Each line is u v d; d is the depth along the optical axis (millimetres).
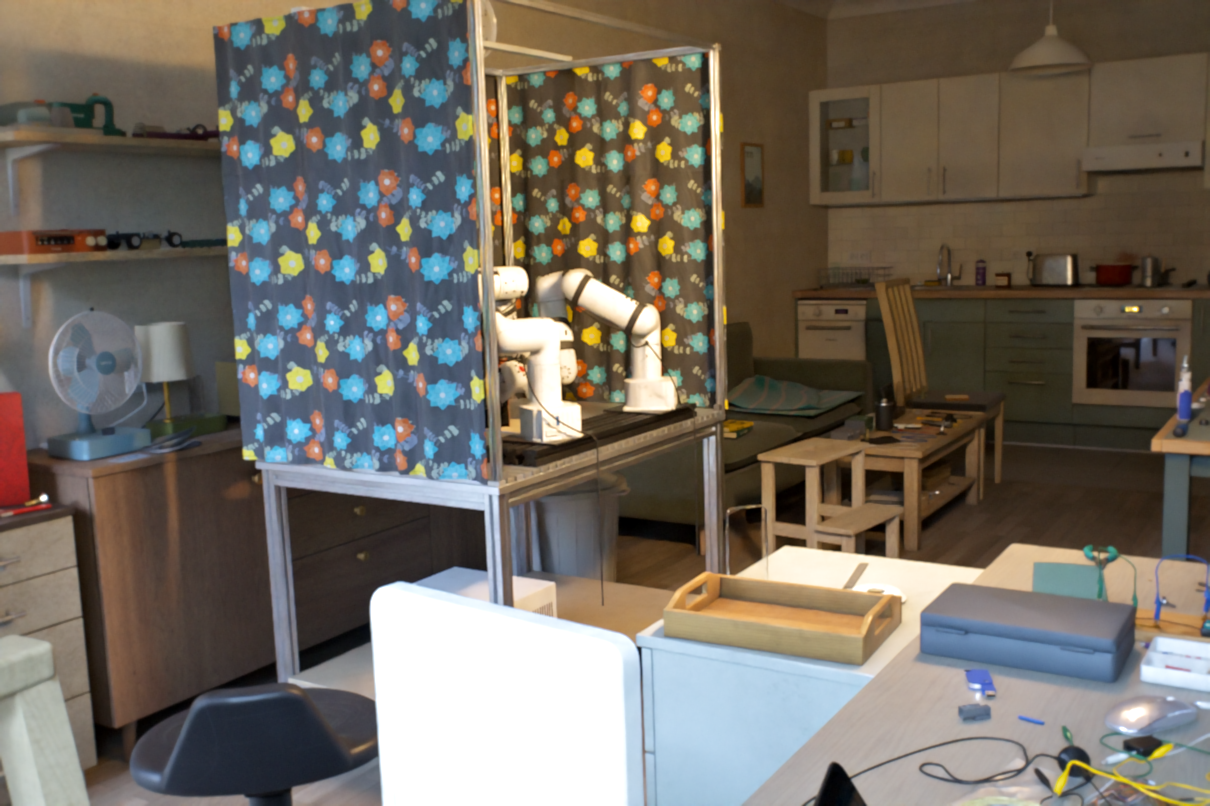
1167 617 1686
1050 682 1507
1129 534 4993
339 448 2774
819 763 1303
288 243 2787
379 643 671
